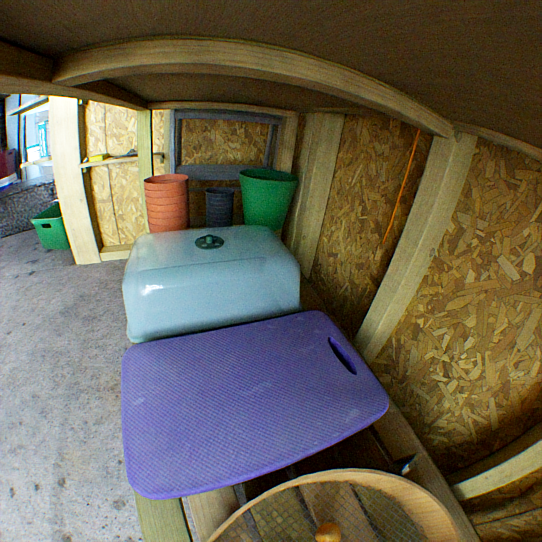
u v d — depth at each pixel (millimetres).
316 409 299
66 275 862
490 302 297
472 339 331
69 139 620
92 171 803
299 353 380
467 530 151
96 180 834
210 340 377
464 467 299
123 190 917
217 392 302
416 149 398
